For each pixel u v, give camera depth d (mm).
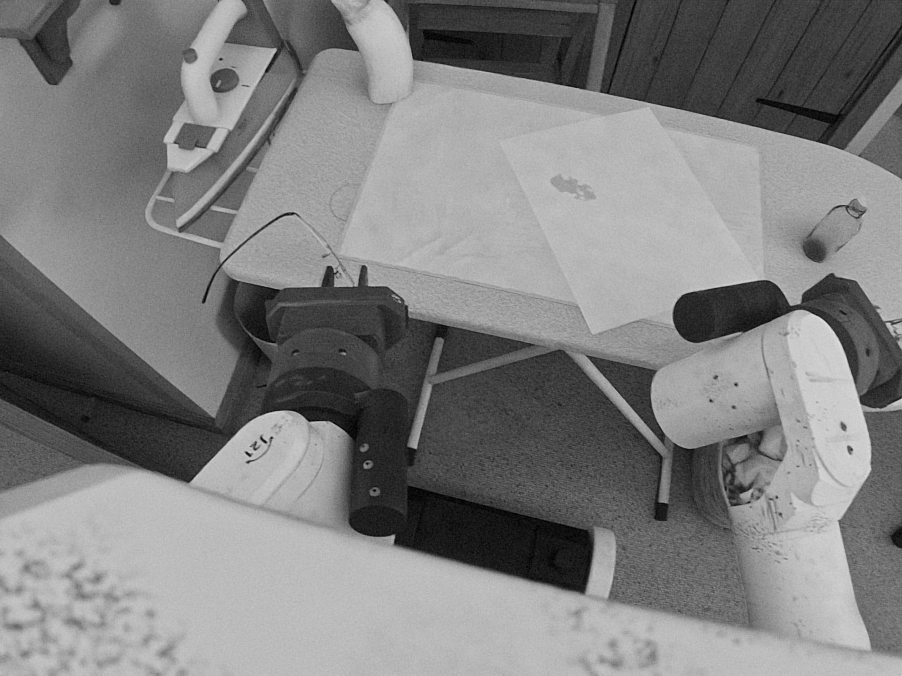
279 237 669
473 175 708
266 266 653
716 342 620
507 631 63
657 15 1548
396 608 63
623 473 1431
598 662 61
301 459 331
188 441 1450
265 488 318
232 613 58
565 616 66
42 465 1412
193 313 1185
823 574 311
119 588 57
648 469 1435
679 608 1297
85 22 710
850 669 63
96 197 823
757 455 1245
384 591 65
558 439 1466
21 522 62
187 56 613
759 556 332
